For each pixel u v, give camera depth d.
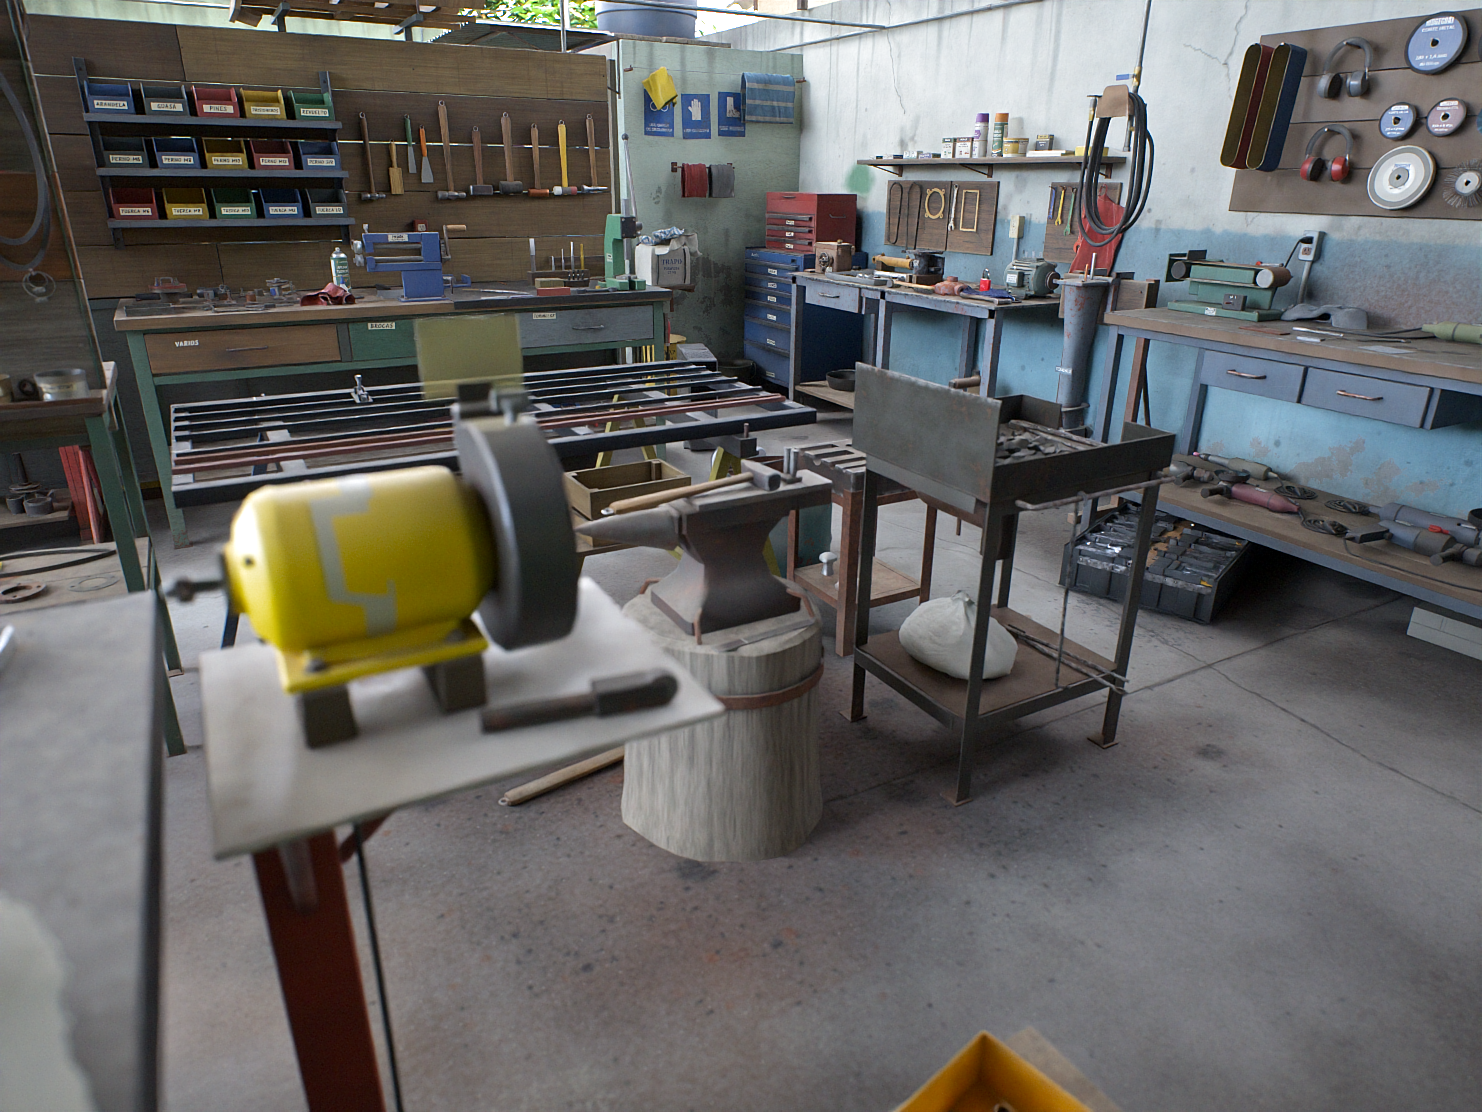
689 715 0.903
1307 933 1.845
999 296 4.216
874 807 2.201
